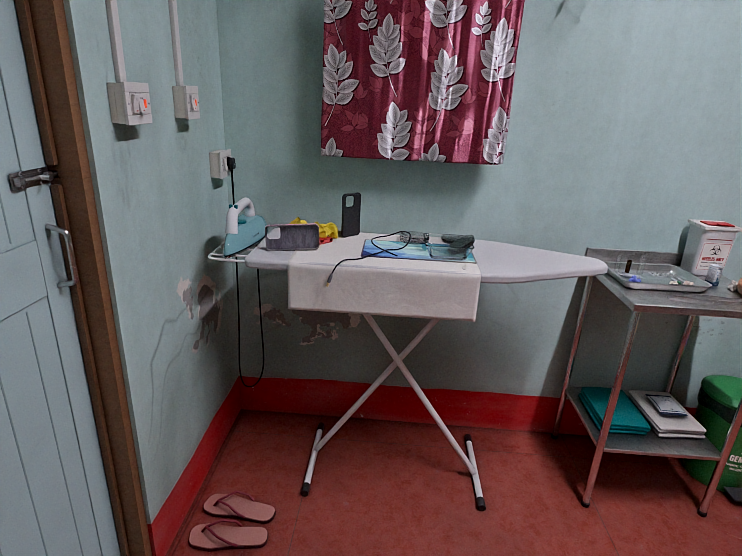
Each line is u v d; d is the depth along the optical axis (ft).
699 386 6.428
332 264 4.532
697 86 5.155
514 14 4.701
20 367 3.056
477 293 4.516
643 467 6.251
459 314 4.609
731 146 5.346
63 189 3.230
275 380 6.805
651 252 5.785
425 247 5.134
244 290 6.337
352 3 4.747
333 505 5.441
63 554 3.602
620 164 5.486
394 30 4.802
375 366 6.624
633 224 5.718
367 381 6.718
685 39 5.006
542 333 6.294
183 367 4.909
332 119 5.157
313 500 5.495
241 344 6.631
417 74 4.948
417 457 6.234
